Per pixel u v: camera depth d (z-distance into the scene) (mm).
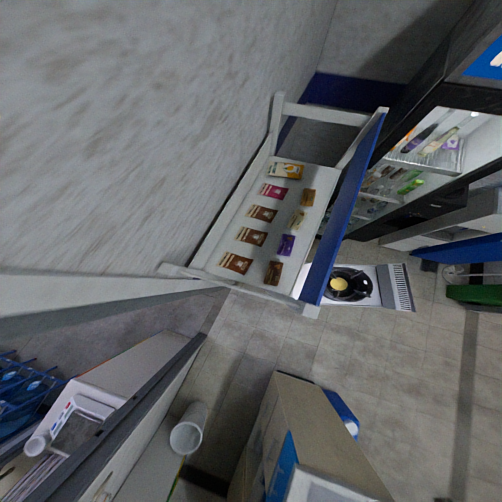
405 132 608
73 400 766
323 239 378
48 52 97
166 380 909
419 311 1732
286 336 1685
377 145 729
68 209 140
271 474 876
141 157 180
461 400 1495
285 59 414
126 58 131
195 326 1731
